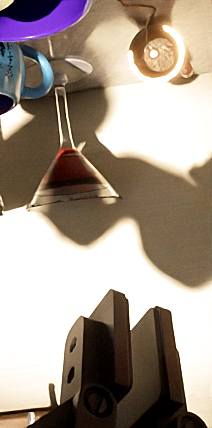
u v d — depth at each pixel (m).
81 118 0.638
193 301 0.614
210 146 0.624
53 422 0.136
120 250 0.624
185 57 0.540
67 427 0.136
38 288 0.629
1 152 0.642
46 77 0.462
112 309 0.168
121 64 0.559
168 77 0.473
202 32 0.498
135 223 0.625
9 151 0.642
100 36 0.477
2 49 0.403
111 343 0.158
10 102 0.460
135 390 0.168
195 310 0.613
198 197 0.621
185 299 0.615
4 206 0.638
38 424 0.133
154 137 0.629
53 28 0.308
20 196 0.637
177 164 0.625
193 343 0.611
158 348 0.166
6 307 0.630
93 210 0.629
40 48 0.487
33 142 0.640
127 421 0.165
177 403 0.151
